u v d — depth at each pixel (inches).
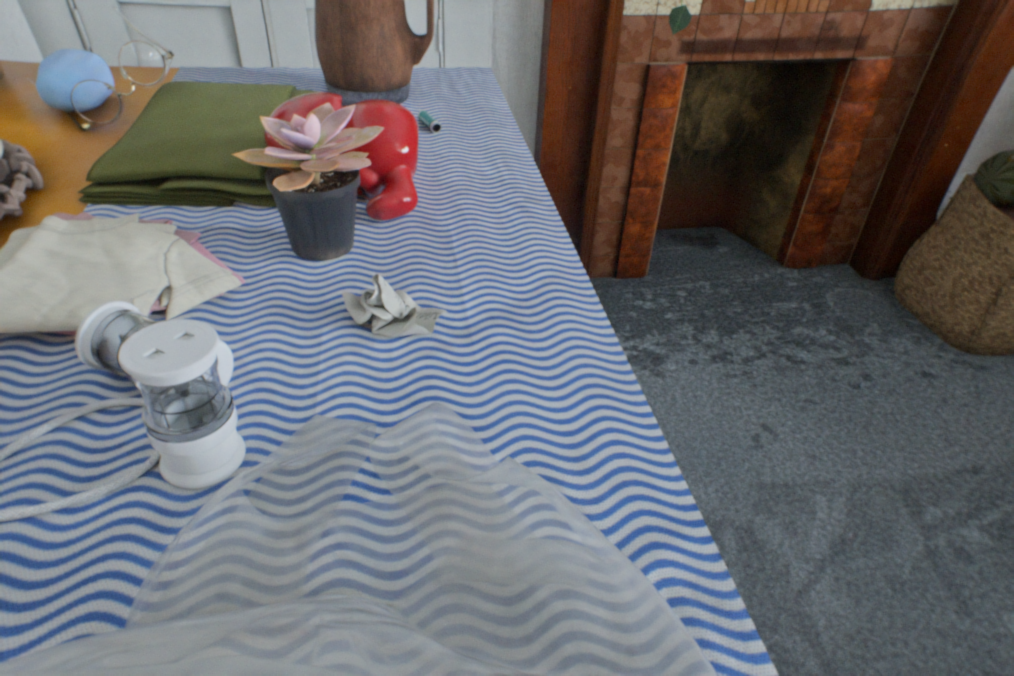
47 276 21.81
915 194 75.04
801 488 55.87
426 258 25.56
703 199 88.04
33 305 20.39
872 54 69.28
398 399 19.43
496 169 32.09
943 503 55.37
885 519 53.82
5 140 30.17
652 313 74.51
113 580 14.79
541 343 21.73
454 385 19.99
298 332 21.71
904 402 64.64
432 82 41.57
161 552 15.33
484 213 28.58
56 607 14.33
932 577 50.02
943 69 69.23
